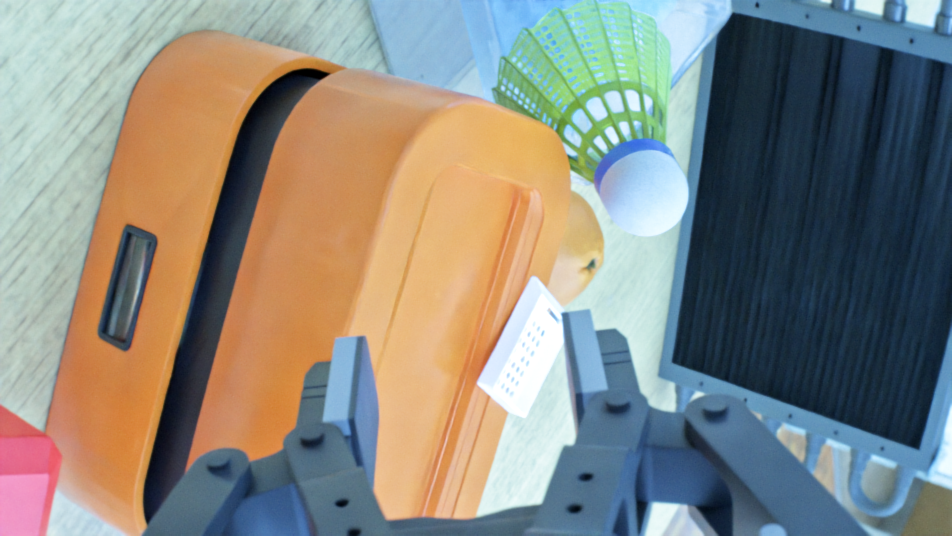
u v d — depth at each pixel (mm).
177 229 366
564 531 198
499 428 412
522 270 398
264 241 348
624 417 235
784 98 700
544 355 418
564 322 272
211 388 353
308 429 241
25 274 368
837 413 734
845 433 729
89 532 420
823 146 699
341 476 219
